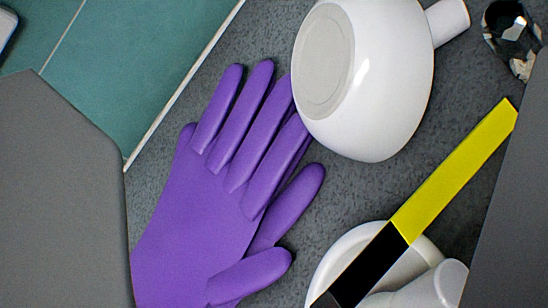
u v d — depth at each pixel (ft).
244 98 1.625
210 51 1.835
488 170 1.263
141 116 1.868
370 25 1.231
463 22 1.306
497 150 1.260
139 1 1.636
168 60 1.795
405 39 1.239
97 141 0.188
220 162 1.622
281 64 1.657
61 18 1.557
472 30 1.347
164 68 1.805
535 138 0.296
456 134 1.320
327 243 1.457
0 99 0.217
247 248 1.557
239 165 1.578
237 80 1.661
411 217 1.049
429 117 1.366
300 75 1.364
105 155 0.181
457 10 1.299
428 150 1.351
